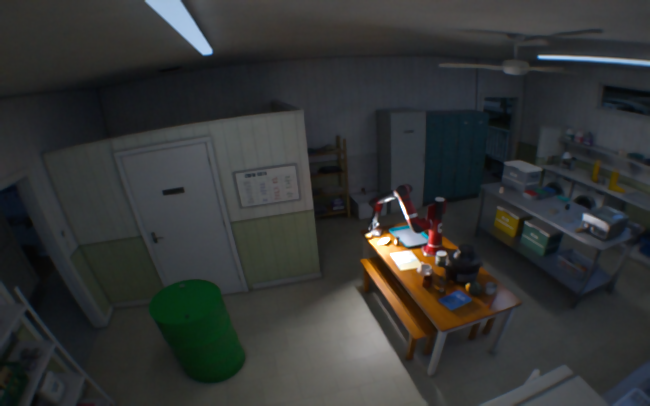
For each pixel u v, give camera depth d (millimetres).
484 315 2139
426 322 2520
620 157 3627
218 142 2947
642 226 3601
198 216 3210
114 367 2621
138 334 3085
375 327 3062
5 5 455
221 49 2334
